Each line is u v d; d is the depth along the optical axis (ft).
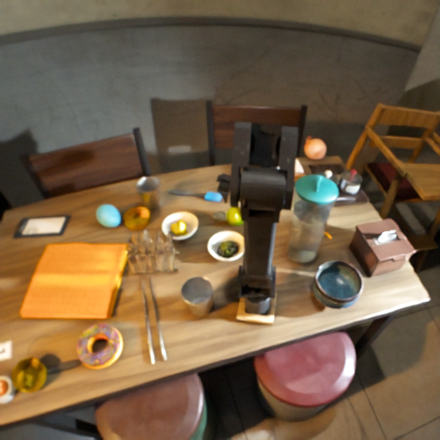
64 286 1.989
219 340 2.191
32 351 1.750
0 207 4.173
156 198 2.470
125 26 2.118
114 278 2.122
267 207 1.290
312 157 3.344
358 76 3.749
